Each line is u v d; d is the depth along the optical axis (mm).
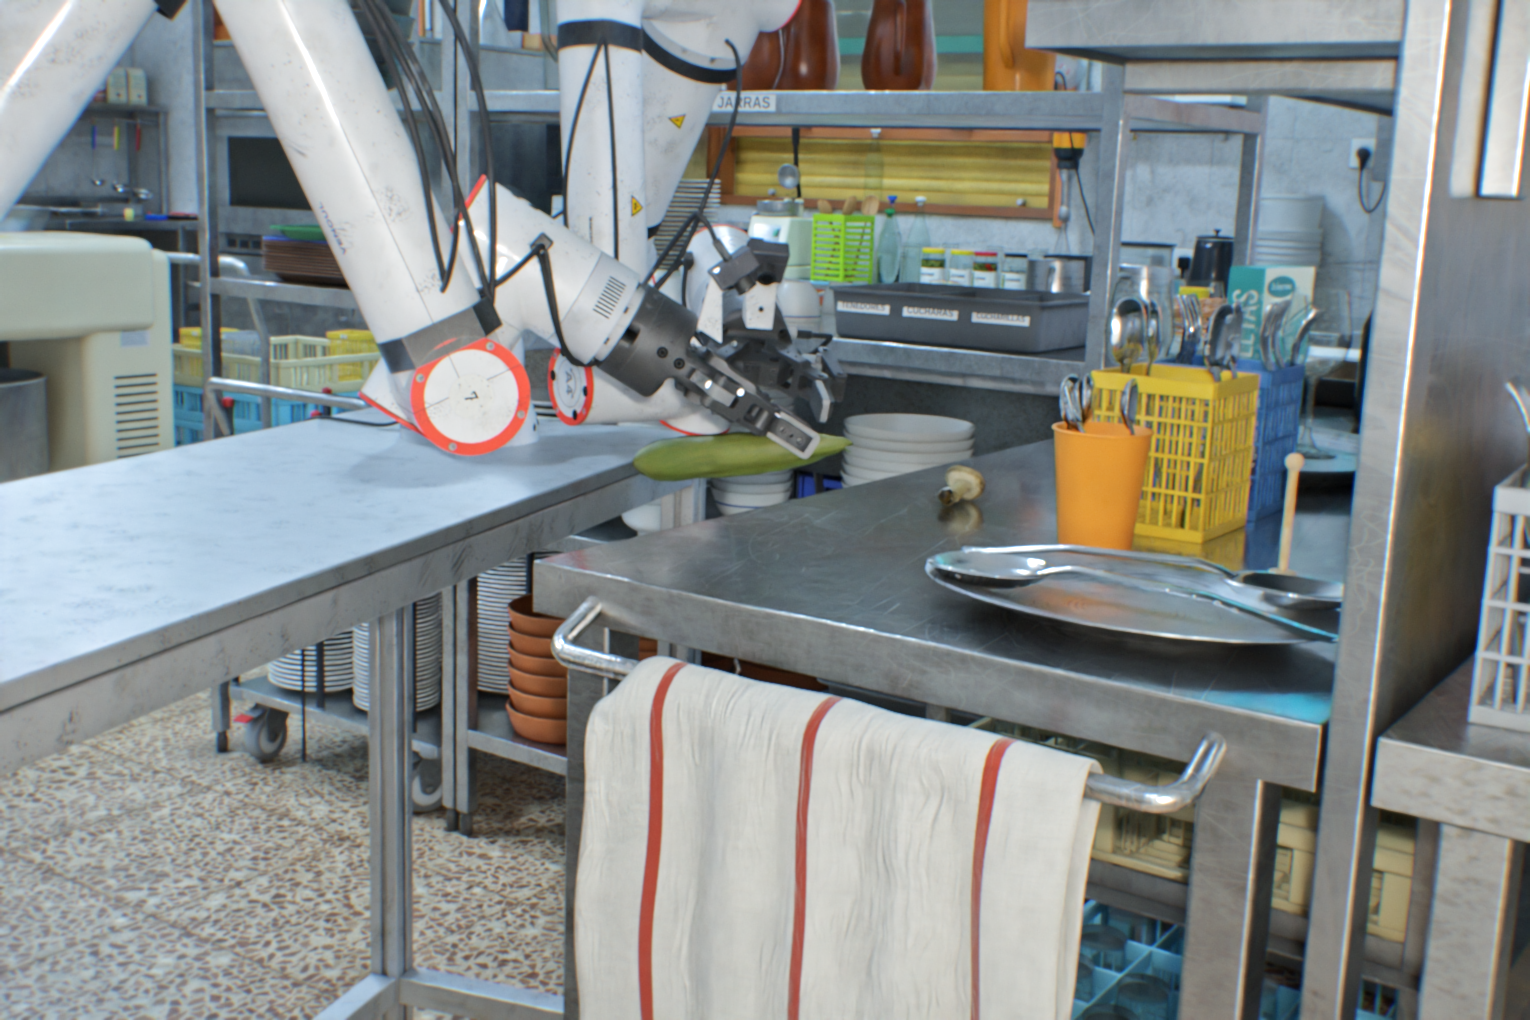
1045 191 5787
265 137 6473
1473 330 1011
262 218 6483
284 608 1178
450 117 2753
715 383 1231
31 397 3985
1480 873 927
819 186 6308
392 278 1095
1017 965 998
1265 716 954
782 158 6382
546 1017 2095
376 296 1102
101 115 8183
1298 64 1013
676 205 2985
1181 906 1606
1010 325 2269
